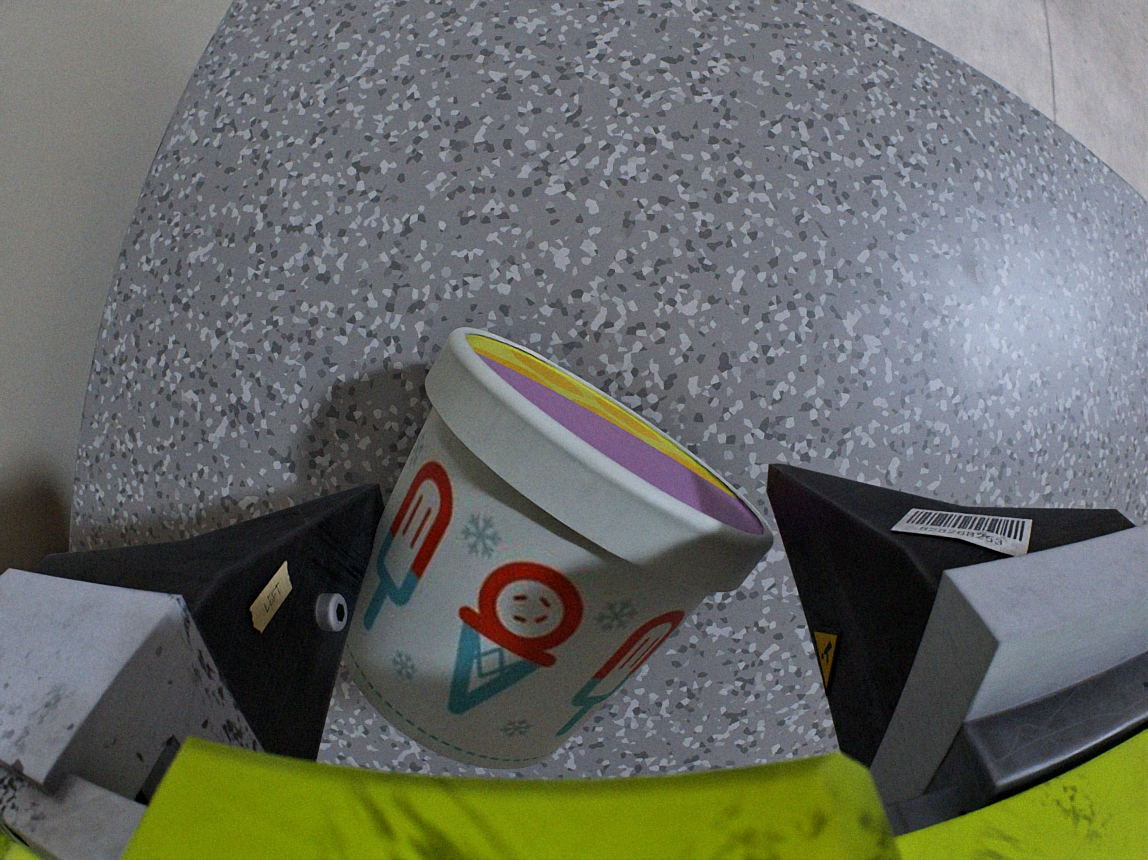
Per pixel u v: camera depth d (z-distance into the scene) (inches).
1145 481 5.85
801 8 5.62
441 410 3.54
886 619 2.31
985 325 5.79
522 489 3.16
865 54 5.64
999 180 5.69
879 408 5.86
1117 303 5.73
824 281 5.80
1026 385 5.82
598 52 5.70
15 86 4.07
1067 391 5.81
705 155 5.75
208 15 7.13
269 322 5.90
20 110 4.37
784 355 5.85
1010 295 5.76
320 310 5.88
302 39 5.71
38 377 6.58
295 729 2.69
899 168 5.71
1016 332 5.79
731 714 6.06
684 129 5.74
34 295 6.03
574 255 5.83
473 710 3.65
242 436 5.97
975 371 5.82
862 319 5.82
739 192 5.77
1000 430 5.85
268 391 5.94
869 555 2.53
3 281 5.29
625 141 5.76
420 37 5.71
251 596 2.51
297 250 5.85
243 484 5.99
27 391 6.39
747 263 5.81
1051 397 5.82
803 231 5.78
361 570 3.93
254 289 5.88
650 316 5.85
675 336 5.86
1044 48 39.06
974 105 5.64
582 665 3.62
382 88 5.75
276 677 2.61
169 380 5.95
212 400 5.95
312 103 5.76
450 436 3.65
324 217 5.83
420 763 6.14
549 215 5.81
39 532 7.16
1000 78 39.54
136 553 2.53
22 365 6.15
